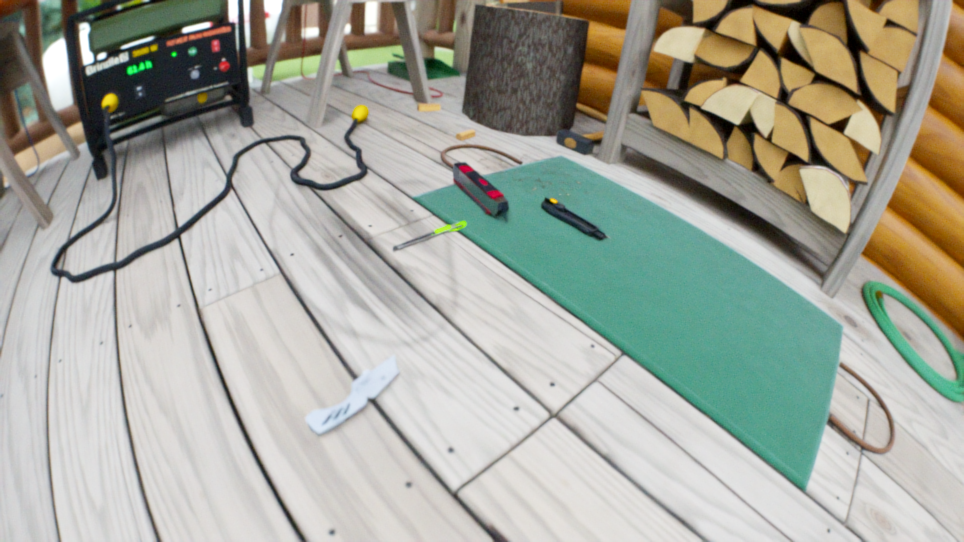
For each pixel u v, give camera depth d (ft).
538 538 1.047
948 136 1.714
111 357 1.266
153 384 1.231
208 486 0.998
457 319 1.731
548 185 2.831
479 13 3.294
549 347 1.659
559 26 3.025
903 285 2.630
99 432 0.998
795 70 1.877
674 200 2.965
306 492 1.069
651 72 4.032
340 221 2.227
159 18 2.262
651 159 3.648
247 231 2.074
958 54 1.286
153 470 0.974
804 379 1.597
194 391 1.257
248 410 1.252
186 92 2.743
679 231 2.563
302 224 2.173
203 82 2.812
